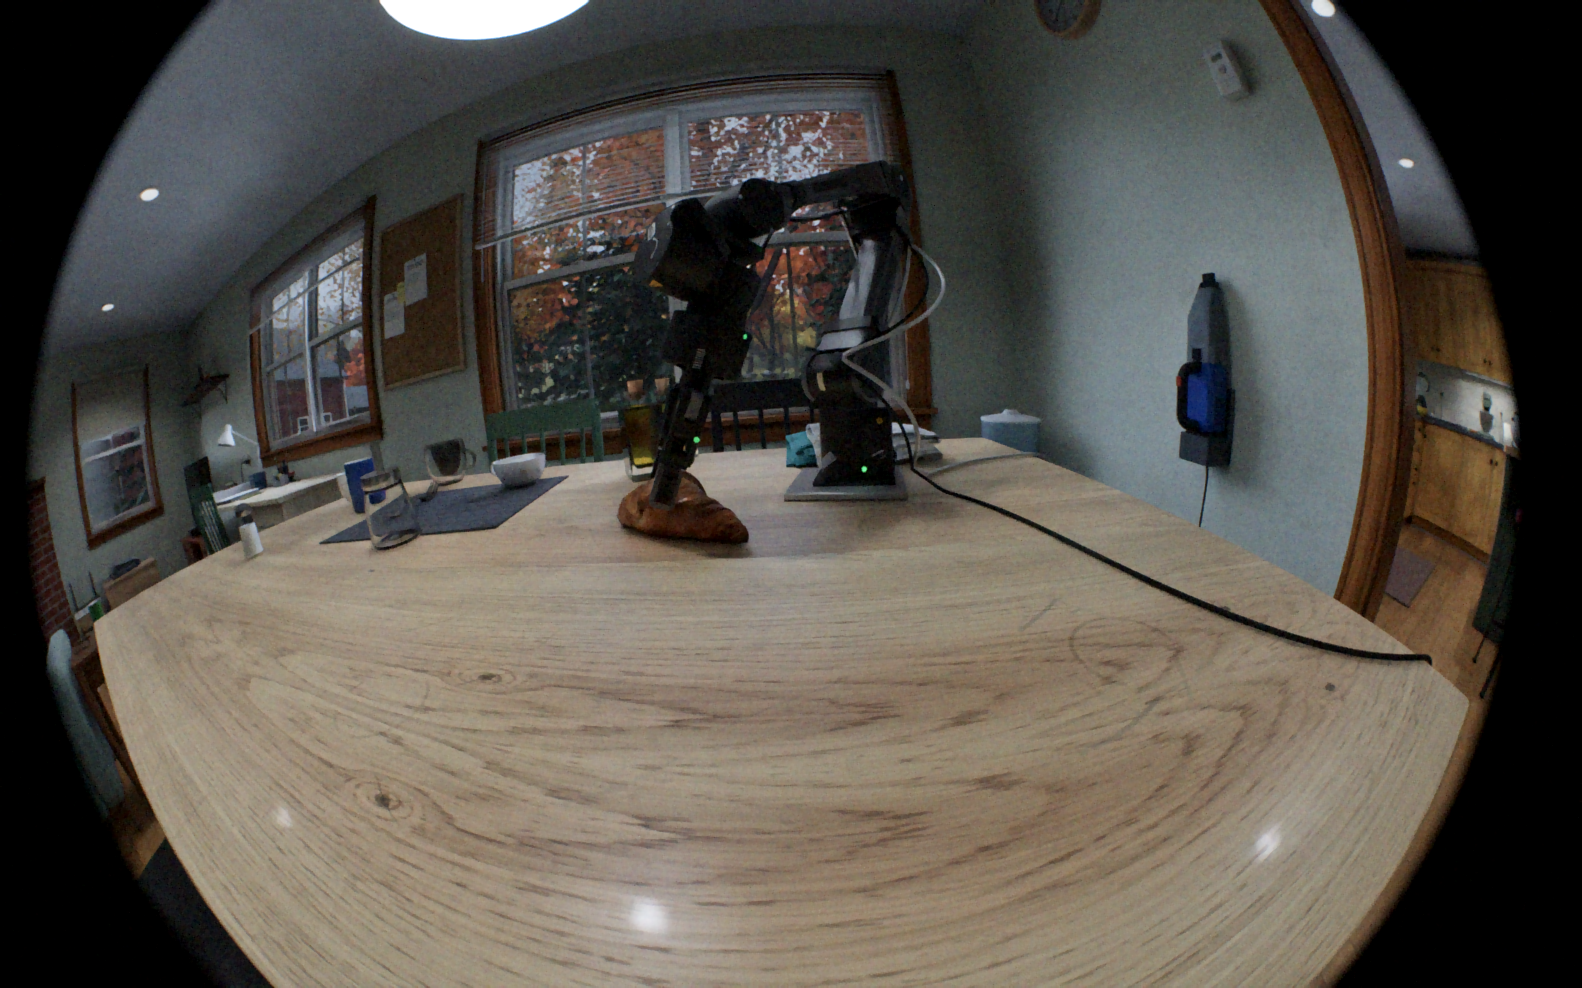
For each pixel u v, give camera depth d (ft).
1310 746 0.232
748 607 0.902
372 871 0.247
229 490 4.663
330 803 0.312
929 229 4.587
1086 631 0.664
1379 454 0.712
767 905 0.307
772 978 0.230
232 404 5.302
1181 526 1.020
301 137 2.593
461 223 4.584
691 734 0.555
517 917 0.261
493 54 3.217
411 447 5.449
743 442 5.263
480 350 5.036
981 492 1.562
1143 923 0.180
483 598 0.971
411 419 5.339
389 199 4.425
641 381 2.132
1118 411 3.124
